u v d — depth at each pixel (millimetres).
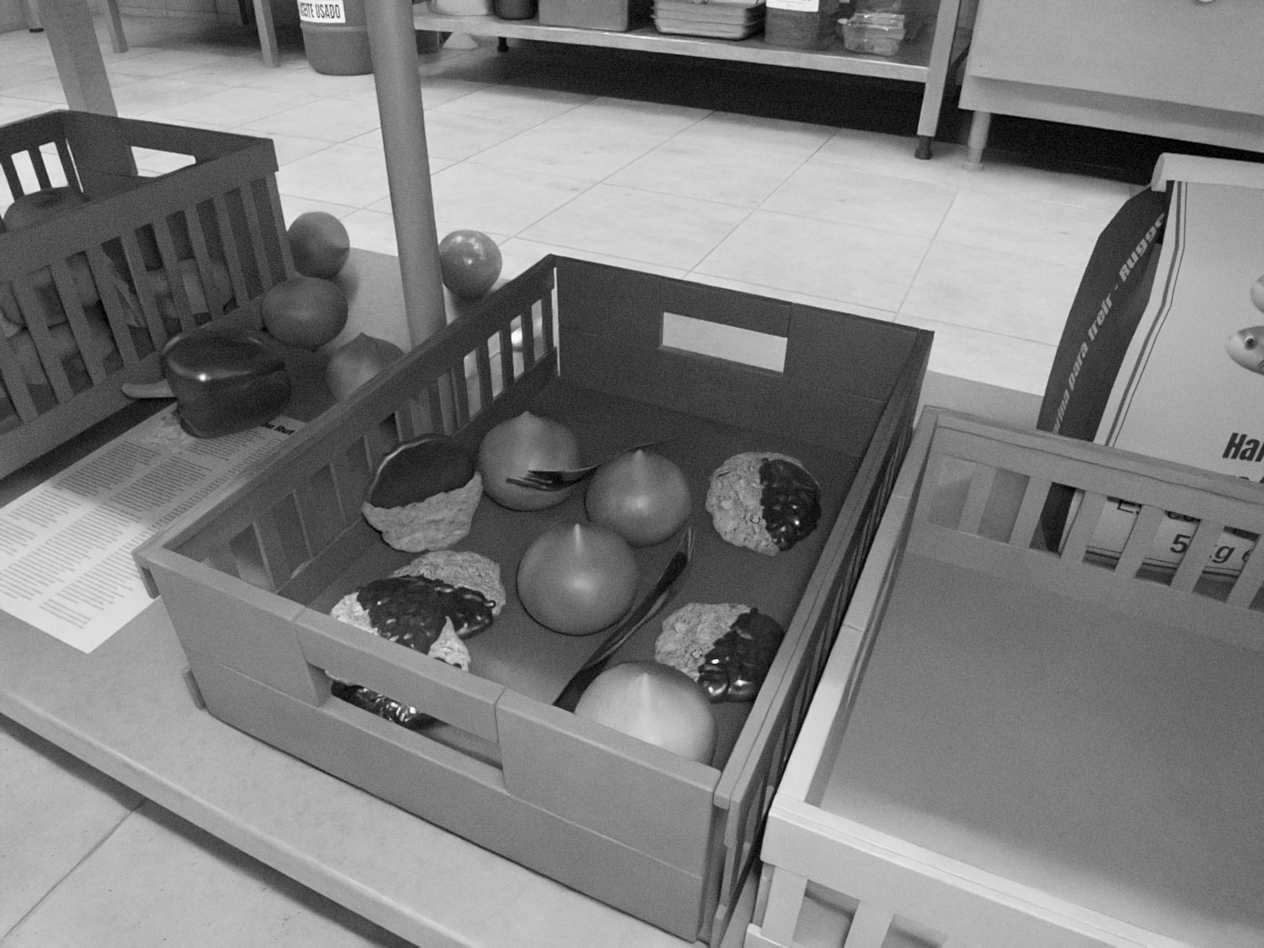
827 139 2144
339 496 535
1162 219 507
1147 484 487
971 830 415
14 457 640
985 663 502
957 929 292
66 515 614
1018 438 500
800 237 1607
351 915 588
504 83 2588
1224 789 433
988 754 451
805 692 418
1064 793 432
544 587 491
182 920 581
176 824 639
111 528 603
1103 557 583
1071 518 576
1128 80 1664
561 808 359
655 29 2232
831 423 664
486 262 872
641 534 556
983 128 1903
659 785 320
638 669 425
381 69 510
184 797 437
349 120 2238
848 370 634
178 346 647
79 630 525
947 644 513
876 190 1835
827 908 384
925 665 500
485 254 870
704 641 497
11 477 650
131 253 687
